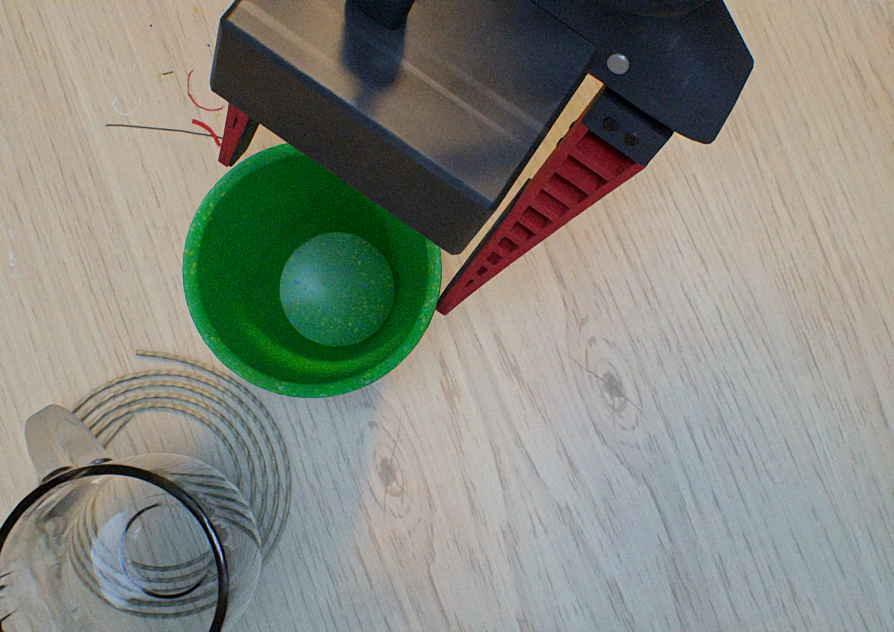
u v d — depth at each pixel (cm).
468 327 53.6
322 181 46.5
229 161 43.5
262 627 53.0
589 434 53.3
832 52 54.1
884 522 53.0
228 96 28.4
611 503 53.2
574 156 36.7
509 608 53.0
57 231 54.0
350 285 53.0
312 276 53.0
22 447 53.5
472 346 53.6
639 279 53.6
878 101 53.9
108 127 54.2
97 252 53.9
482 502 53.2
